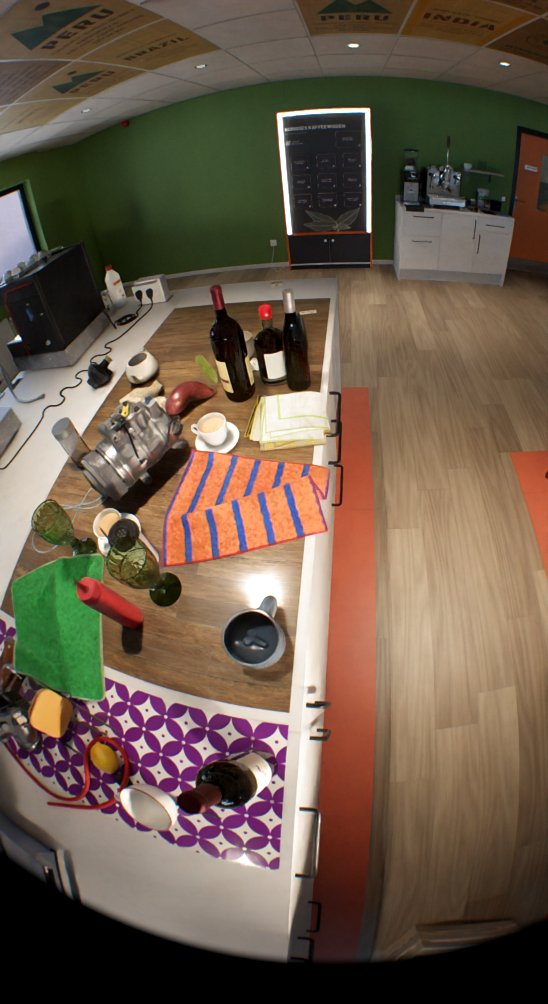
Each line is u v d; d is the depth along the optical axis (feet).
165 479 2.658
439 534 5.236
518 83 6.554
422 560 4.927
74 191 10.682
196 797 0.510
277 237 13.585
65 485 2.576
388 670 3.711
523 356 8.833
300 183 11.441
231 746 1.222
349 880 1.141
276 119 9.606
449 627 4.086
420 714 3.183
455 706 3.197
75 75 3.217
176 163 11.076
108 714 1.229
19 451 2.904
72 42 1.935
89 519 2.329
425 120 9.791
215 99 9.277
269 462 2.749
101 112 6.742
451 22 3.369
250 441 2.954
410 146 10.619
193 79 6.628
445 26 3.622
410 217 11.011
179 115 9.587
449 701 3.267
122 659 1.541
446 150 10.553
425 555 4.985
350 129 9.929
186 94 8.272
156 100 7.866
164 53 4.031
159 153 10.665
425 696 3.372
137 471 2.365
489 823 1.645
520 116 8.933
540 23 2.340
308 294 5.149
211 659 1.628
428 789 2.302
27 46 1.277
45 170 8.467
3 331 8.007
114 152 10.282
